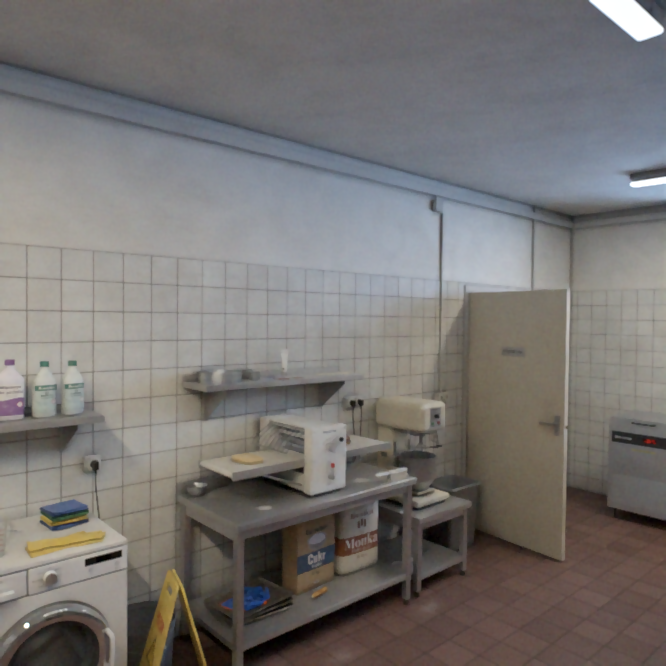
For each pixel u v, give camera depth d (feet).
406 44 7.745
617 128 11.000
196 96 9.648
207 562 10.913
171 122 10.101
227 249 11.061
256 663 9.760
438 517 12.388
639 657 10.062
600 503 18.595
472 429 16.171
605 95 9.408
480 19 7.081
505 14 6.959
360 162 13.356
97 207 9.422
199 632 10.701
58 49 8.005
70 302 9.159
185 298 10.481
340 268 13.020
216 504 9.919
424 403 12.693
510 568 13.627
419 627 10.963
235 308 11.189
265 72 8.676
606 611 11.650
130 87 9.301
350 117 10.567
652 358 18.312
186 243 10.489
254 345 11.503
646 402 18.449
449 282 15.666
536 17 7.020
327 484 10.536
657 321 18.192
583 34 7.421
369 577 11.594
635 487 16.683
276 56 8.143
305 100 9.770
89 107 9.173
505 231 17.475
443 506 12.808
